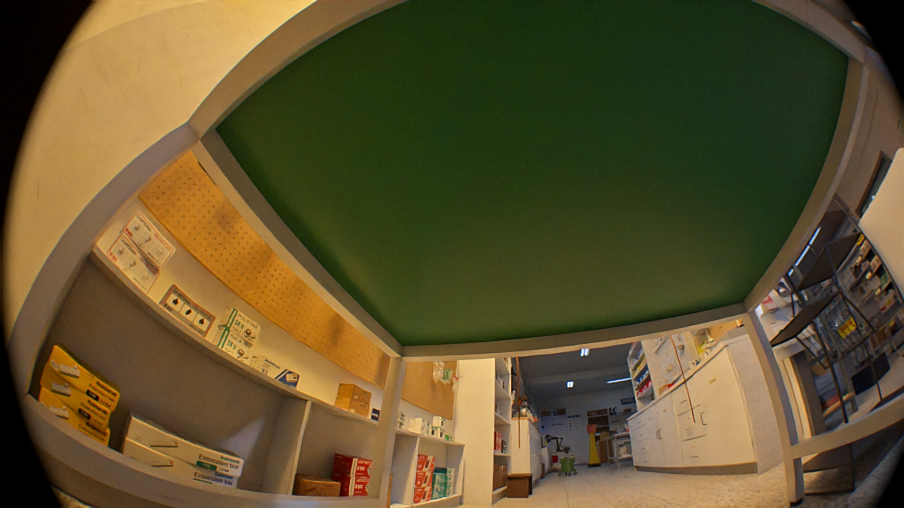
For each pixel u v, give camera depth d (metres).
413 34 0.245
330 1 0.169
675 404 1.850
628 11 0.187
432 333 0.875
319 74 0.277
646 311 0.717
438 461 1.681
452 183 0.432
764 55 0.144
